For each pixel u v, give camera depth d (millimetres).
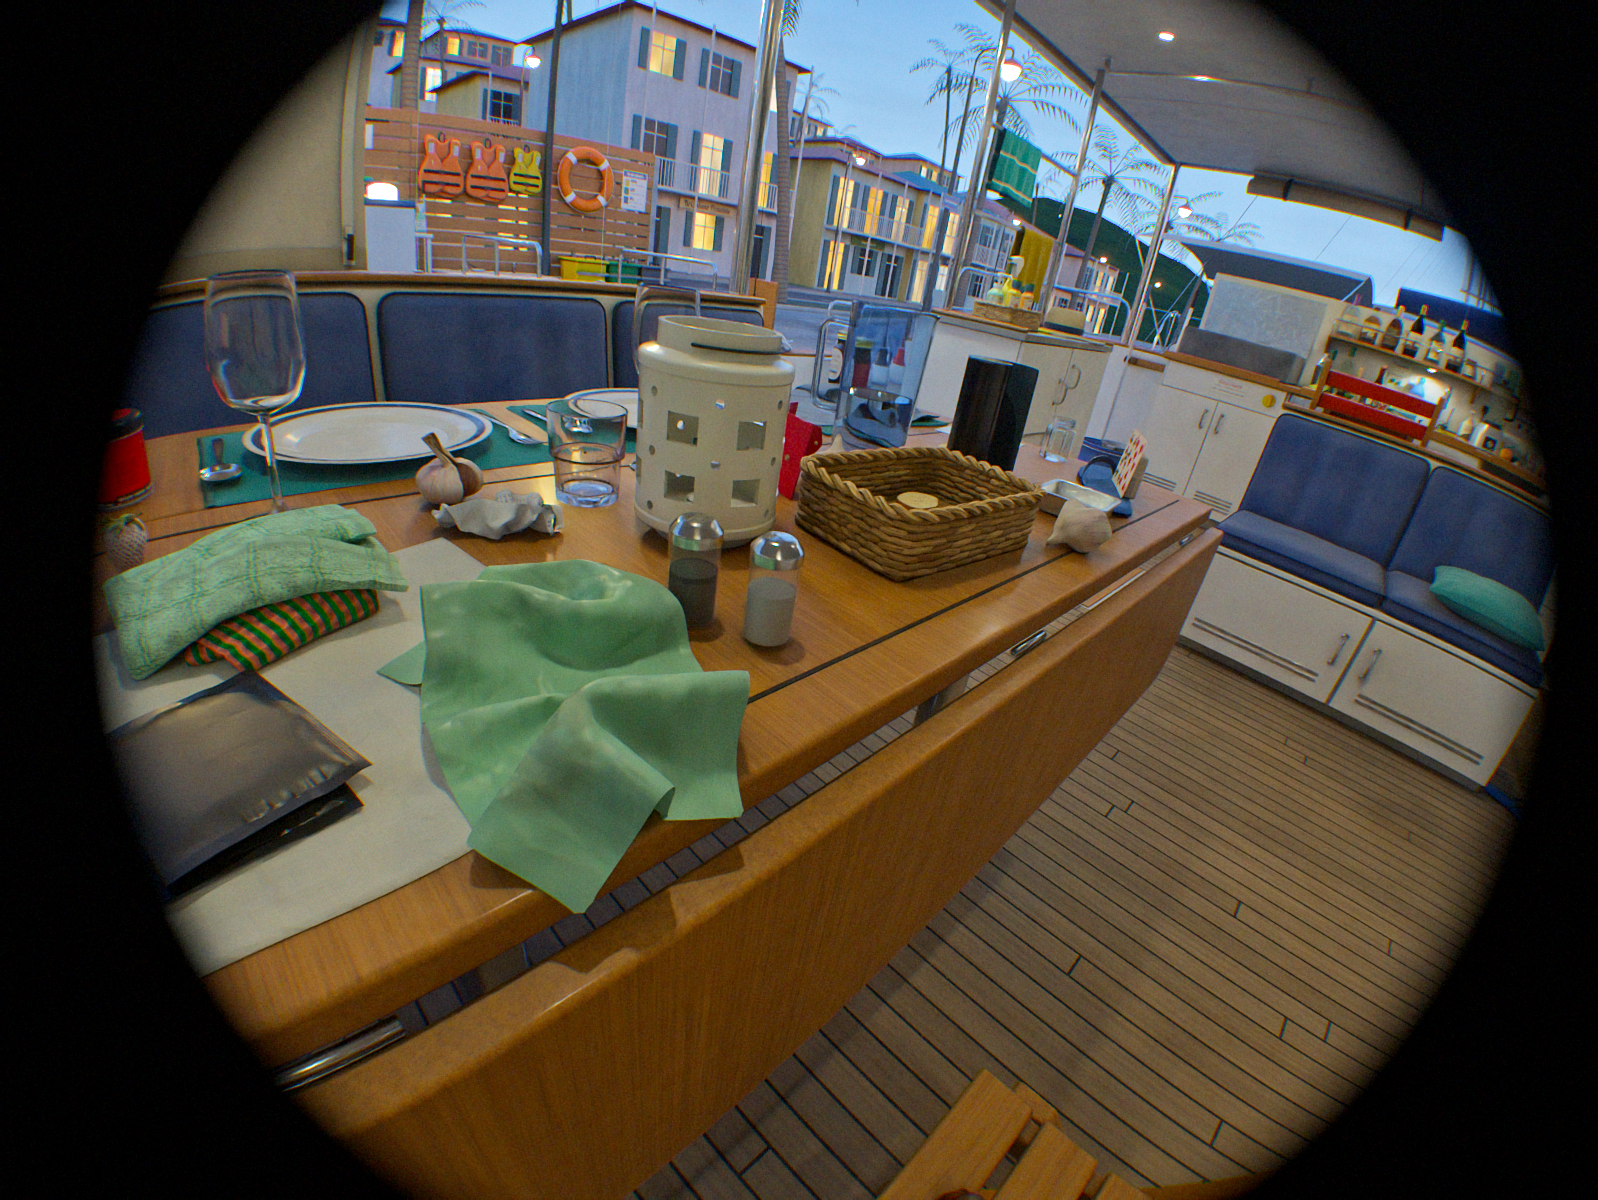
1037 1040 928
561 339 1431
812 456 647
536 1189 290
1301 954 1114
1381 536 2037
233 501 503
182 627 302
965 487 764
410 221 3512
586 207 6591
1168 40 2072
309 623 350
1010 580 617
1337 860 1360
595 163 6475
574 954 262
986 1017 954
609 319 1543
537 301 1379
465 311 1270
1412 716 1736
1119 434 4440
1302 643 1929
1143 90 2686
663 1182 690
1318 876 1308
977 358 863
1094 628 630
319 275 1063
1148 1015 982
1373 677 1799
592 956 263
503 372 1357
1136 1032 953
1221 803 1499
